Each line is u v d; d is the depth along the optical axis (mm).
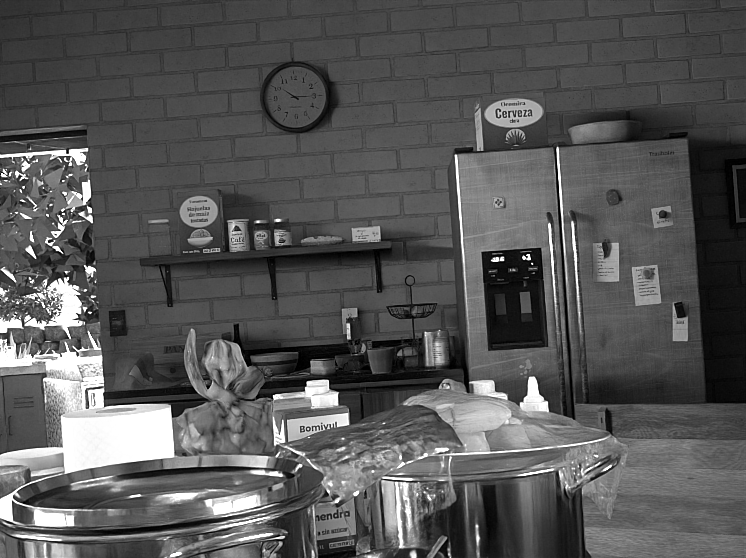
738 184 4871
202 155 4949
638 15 4899
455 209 4426
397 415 1163
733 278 4882
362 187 4929
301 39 4941
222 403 1848
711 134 4887
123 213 4961
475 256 4204
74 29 4968
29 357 7779
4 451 7254
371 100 4928
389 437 1086
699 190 4886
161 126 4955
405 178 4924
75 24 4968
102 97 4962
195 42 4952
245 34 4946
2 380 7257
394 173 4925
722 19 4885
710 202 4885
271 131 4941
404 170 4927
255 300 4941
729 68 4885
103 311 4959
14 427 7253
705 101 4890
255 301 4941
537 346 4193
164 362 4620
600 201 4191
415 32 4927
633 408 3669
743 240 4883
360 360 4597
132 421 1187
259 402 1864
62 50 4970
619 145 4190
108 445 1179
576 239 4132
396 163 4925
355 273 4929
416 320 4920
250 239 4941
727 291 4881
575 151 4194
